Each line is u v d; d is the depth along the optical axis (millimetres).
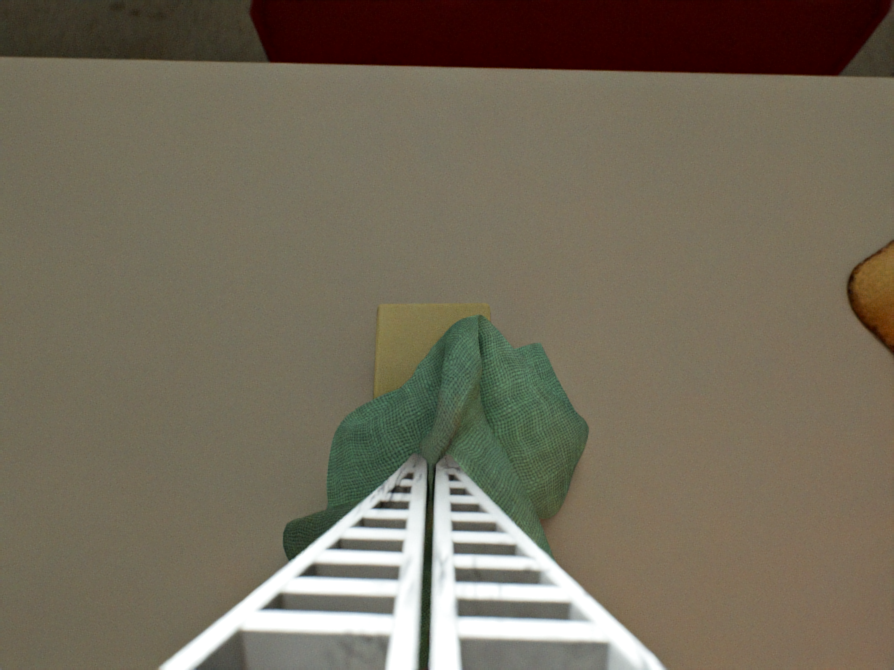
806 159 258
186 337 238
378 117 272
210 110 276
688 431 219
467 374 165
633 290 239
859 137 261
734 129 264
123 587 206
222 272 247
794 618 197
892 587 200
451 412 158
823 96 269
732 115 267
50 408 229
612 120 268
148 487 218
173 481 218
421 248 248
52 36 1278
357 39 436
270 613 78
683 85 273
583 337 233
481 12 427
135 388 231
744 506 210
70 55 1259
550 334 234
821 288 237
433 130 269
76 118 277
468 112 272
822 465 214
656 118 268
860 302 230
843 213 249
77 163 268
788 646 195
